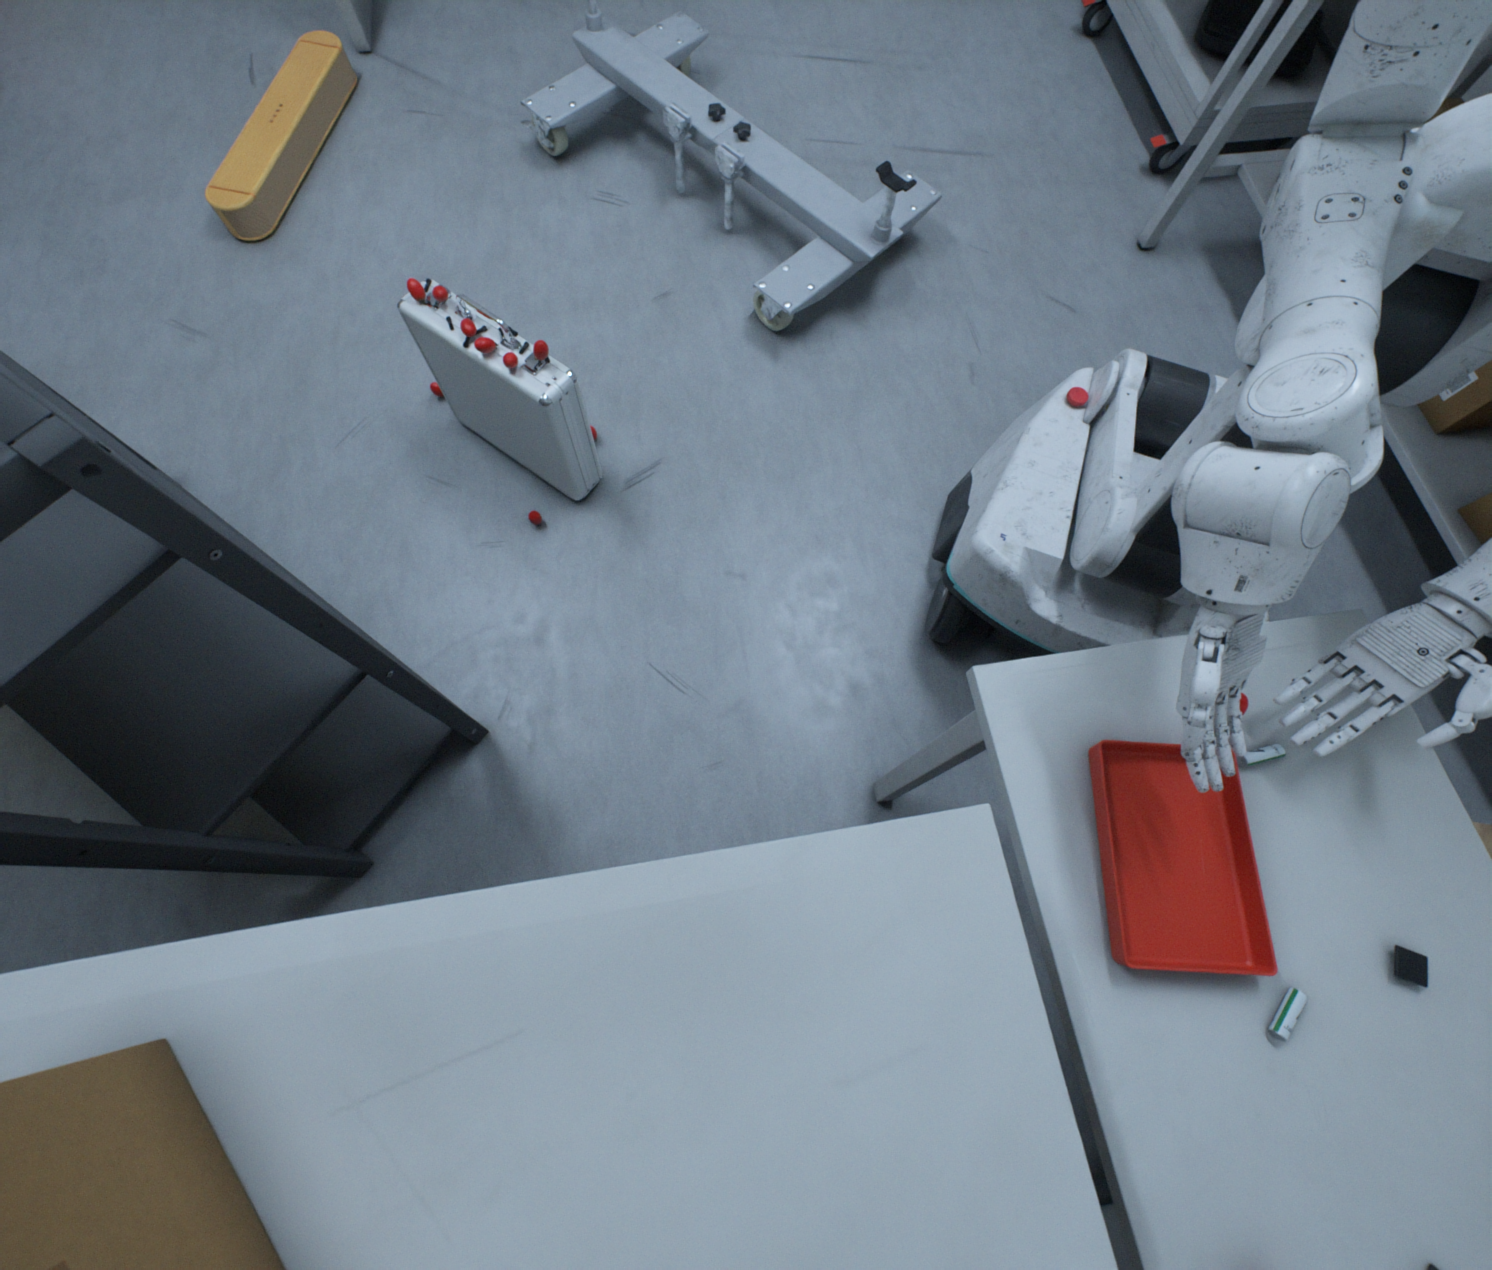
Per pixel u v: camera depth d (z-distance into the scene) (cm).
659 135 209.8
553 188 199.7
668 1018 49.1
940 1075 48.8
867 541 165.3
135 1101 42.0
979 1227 45.9
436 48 217.5
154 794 93.6
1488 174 61.9
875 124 216.9
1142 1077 65.5
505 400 139.9
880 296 192.3
